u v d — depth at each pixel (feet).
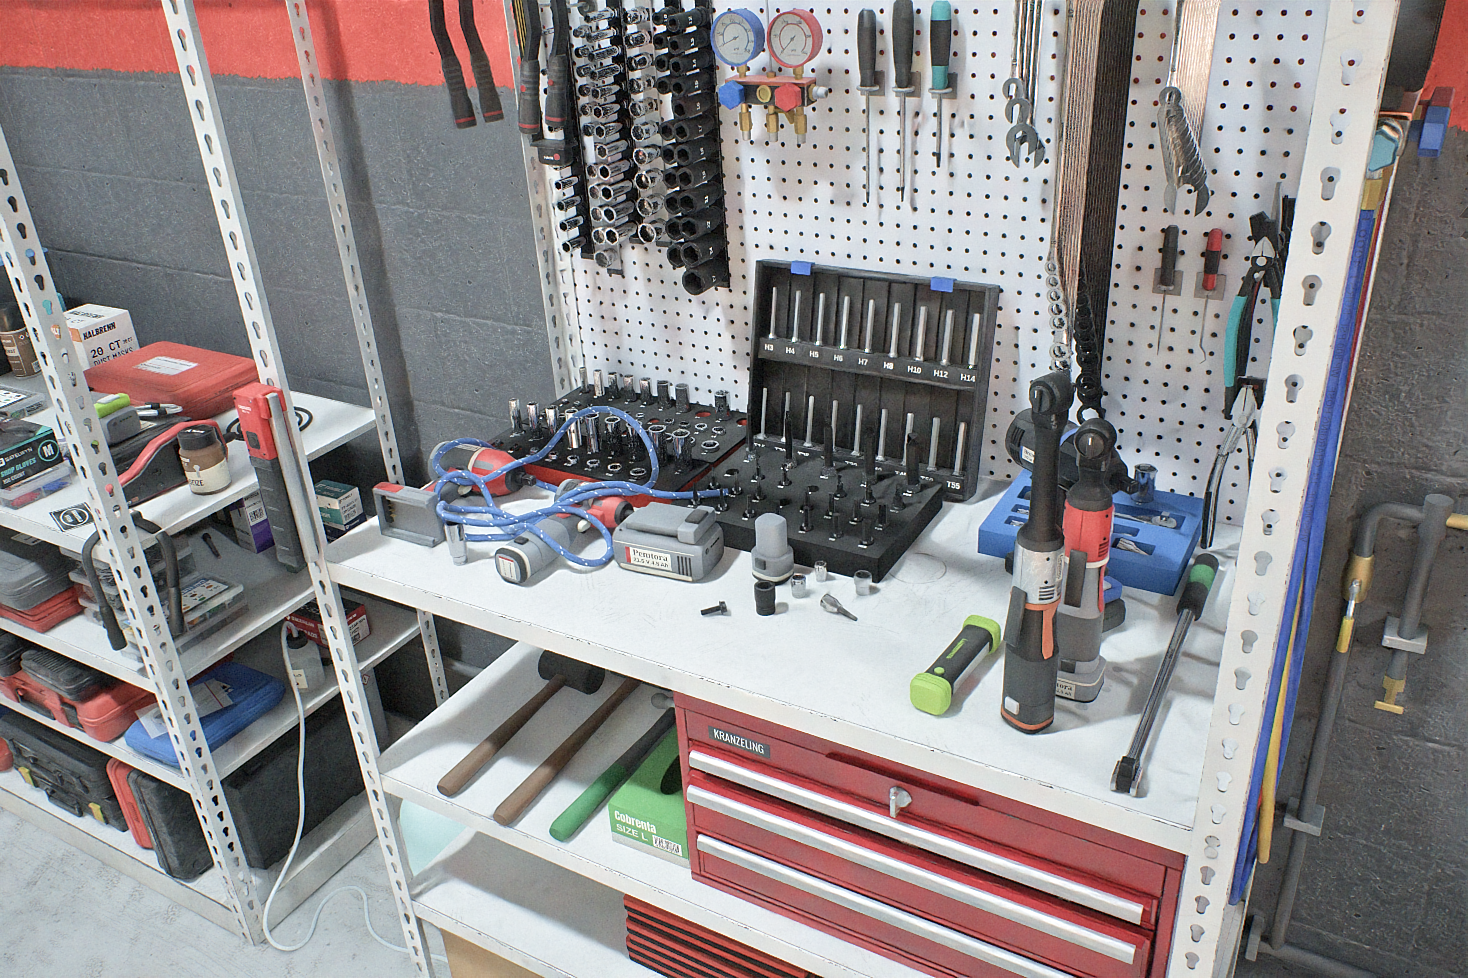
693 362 6.370
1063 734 4.048
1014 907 4.173
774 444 5.917
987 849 4.215
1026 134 4.817
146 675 6.822
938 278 5.315
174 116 7.978
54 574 7.198
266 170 7.749
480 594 5.046
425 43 6.637
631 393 6.465
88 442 6.034
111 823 8.350
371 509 8.766
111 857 8.300
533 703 6.224
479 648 8.835
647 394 6.405
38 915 8.030
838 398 5.817
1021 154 5.007
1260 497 3.059
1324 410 3.124
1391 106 2.876
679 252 5.996
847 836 4.515
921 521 5.274
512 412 6.135
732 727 4.651
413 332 7.709
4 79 8.759
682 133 5.523
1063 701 4.204
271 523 5.201
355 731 5.862
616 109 5.775
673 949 5.672
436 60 6.649
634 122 5.904
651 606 4.892
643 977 5.833
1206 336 4.946
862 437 5.801
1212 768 3.480
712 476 5.500
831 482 5.510
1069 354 4.587
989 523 5.108
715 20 5.183
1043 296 5.227
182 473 6.965
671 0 5.481
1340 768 5.732
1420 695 5.377
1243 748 3.400
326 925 7.815
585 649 4.706
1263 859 4.053
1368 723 5.561
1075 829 4.005
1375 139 2.751
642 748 5.911
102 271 9.190
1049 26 4.732
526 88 5.263
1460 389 4.754
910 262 5.478
